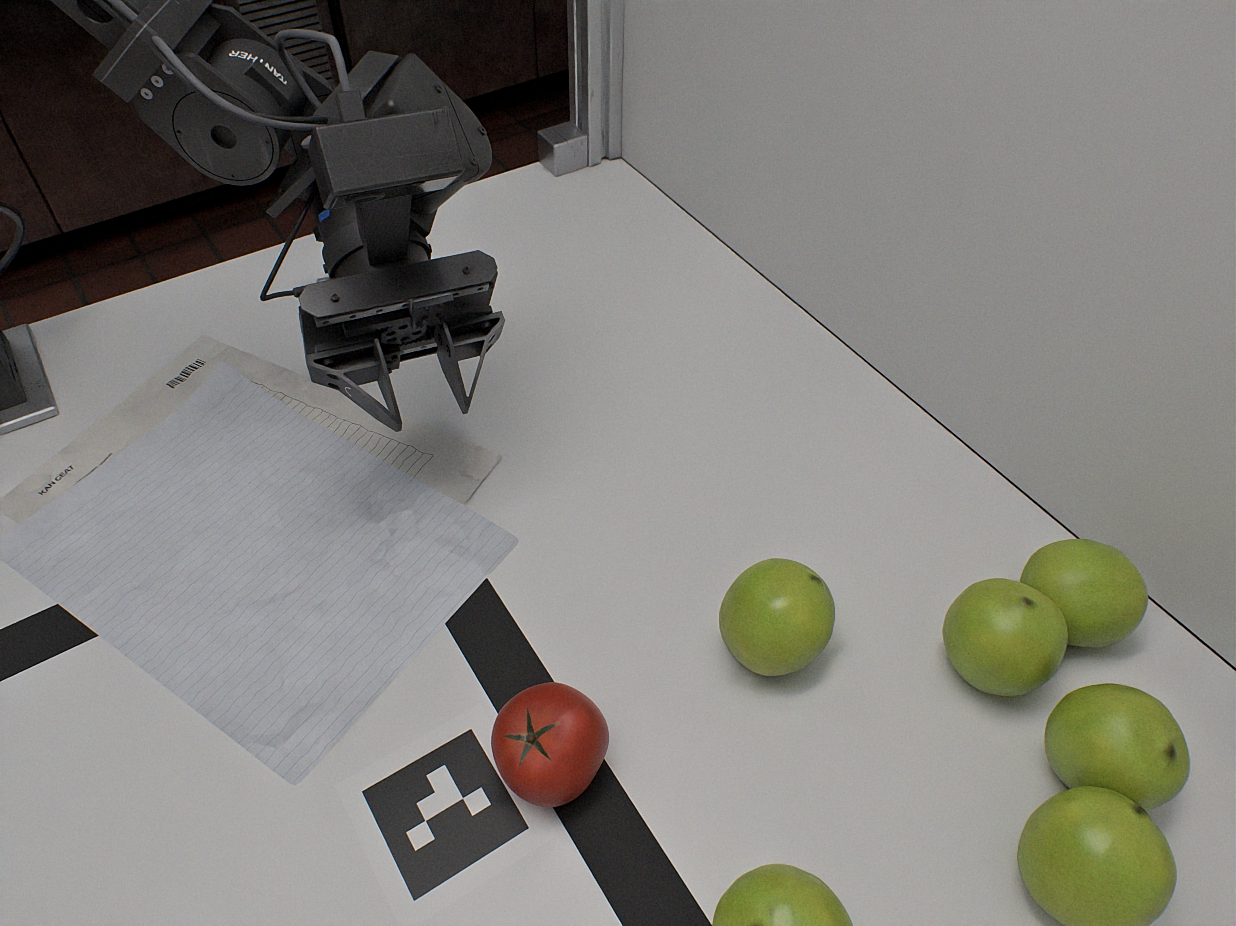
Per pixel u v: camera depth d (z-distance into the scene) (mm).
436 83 523
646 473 676
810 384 742
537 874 488
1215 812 515
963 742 541
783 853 497
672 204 911
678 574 617
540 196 917
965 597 539
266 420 705
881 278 706
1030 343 609
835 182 706
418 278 516
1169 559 584
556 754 479
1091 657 579
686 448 693
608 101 916
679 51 808
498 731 493
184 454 681
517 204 907
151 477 666
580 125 942
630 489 666
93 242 2197
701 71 793
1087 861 436
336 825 504
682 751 535
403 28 2154
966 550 633
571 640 583
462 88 2341
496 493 662
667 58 828
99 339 767
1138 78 480
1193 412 529
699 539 637
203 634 581
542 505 655
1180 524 567
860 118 658
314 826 503
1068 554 557
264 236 2222
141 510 646
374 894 481
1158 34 463
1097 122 509
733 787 521
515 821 506
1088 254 546
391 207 491
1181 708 557
